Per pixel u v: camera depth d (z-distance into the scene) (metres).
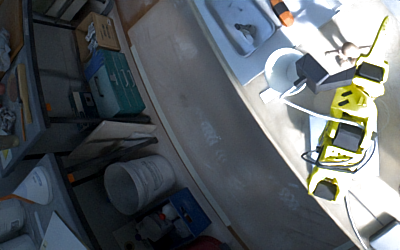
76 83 1.400
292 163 0.530
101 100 1.183
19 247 0.398
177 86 1.409
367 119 0.310
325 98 0.565
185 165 1.273
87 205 0.902
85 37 1.387
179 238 1.102
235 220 1.162
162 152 1.302
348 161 0.292
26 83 0.654
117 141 1.161
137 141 1.262
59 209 0.505
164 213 0.982
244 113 1.336
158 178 1.100
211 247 1.038
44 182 0.510
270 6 0.619
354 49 0.477
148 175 1.044
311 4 0.606
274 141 0.547
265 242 1.114
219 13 0.619
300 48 0.600
